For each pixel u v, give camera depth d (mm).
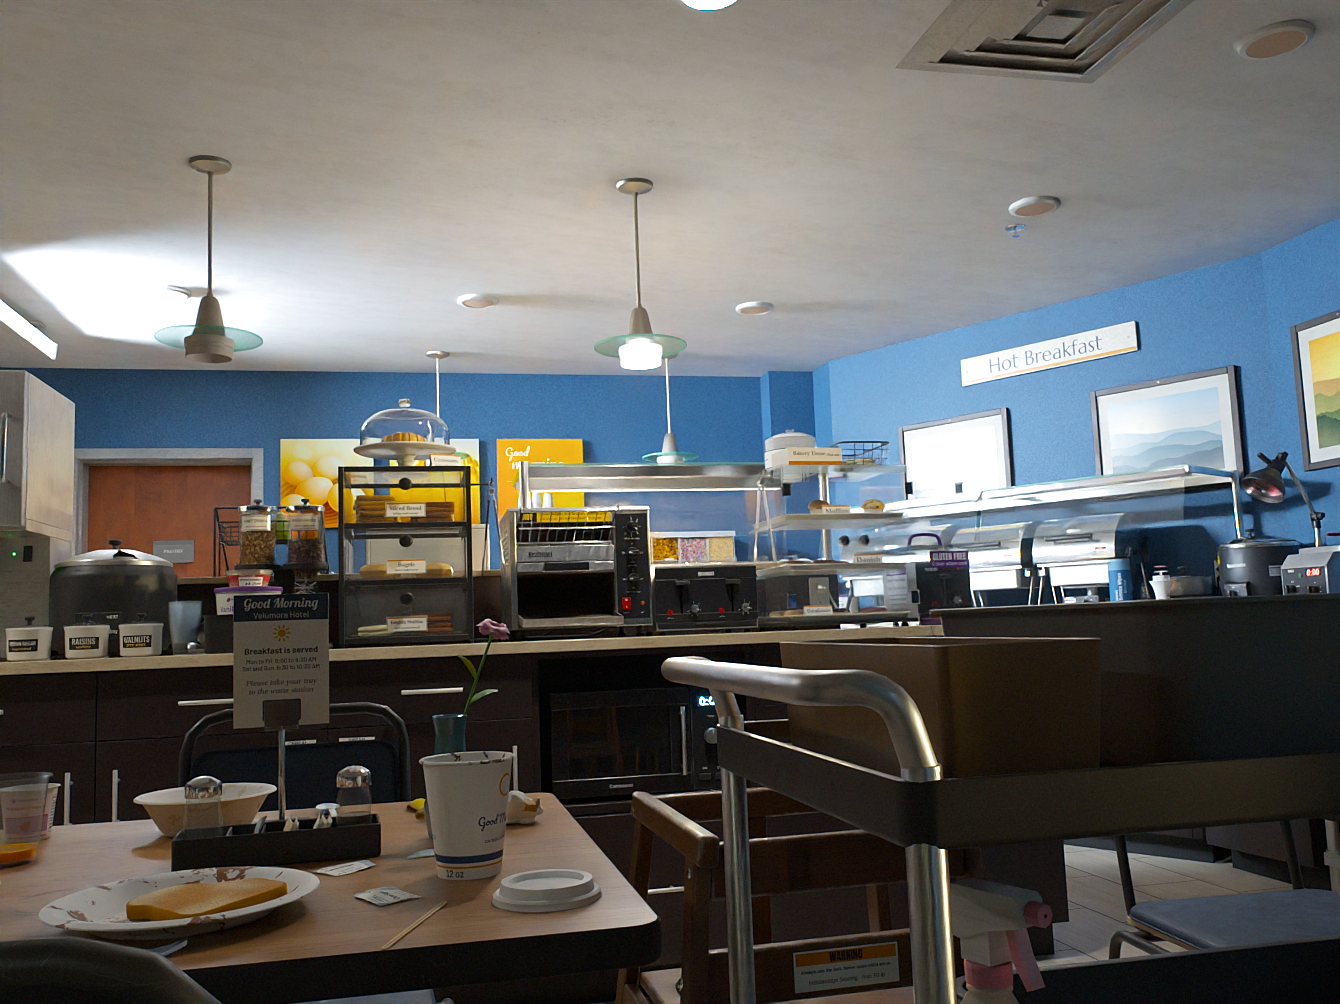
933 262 4793
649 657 3604
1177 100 3341
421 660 2873
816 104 3279
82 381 6063
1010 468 5633
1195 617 777
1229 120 3493
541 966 849
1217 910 1928
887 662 825
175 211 3910
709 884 1287
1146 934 1956
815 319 5635
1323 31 2967
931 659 754
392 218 4052
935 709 753
